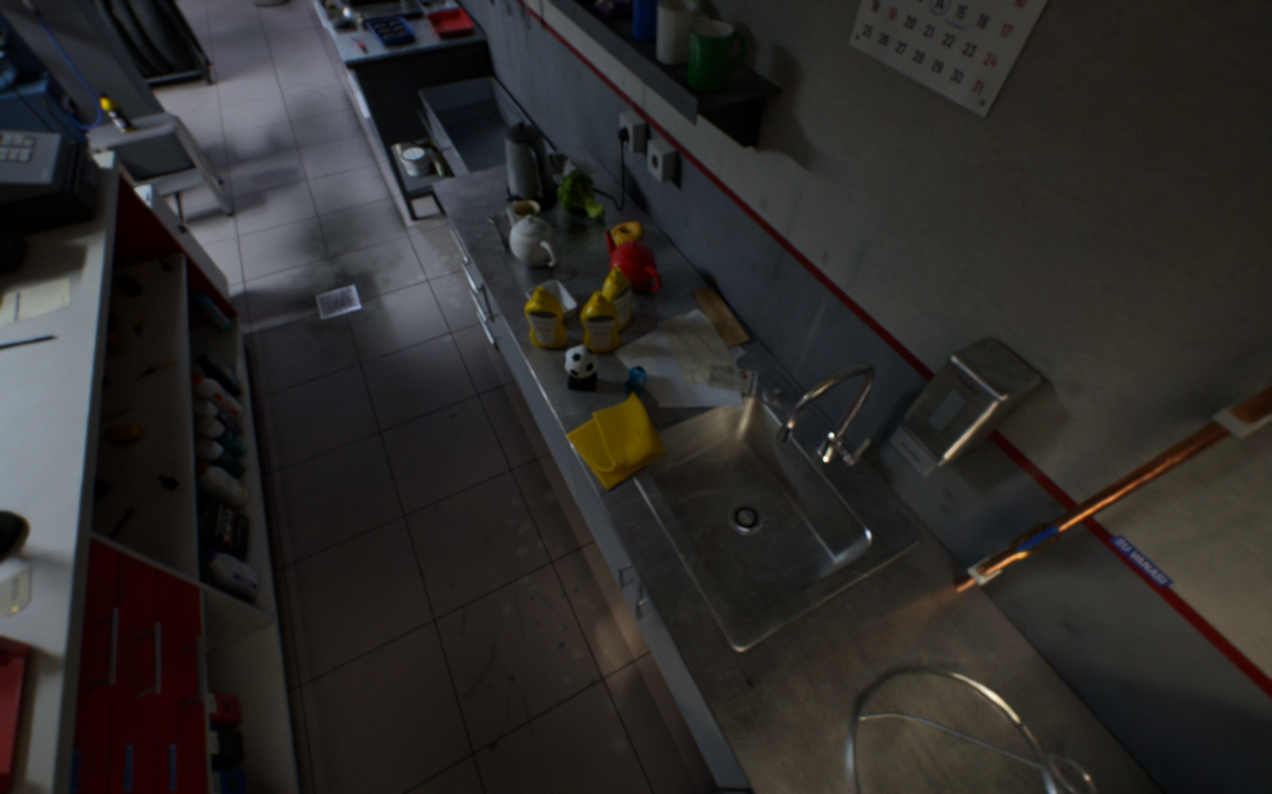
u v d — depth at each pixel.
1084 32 0.599
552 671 1.771
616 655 1.803
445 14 2.766
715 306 1.522
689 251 1.625
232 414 2.194
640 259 1.471
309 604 1.888
